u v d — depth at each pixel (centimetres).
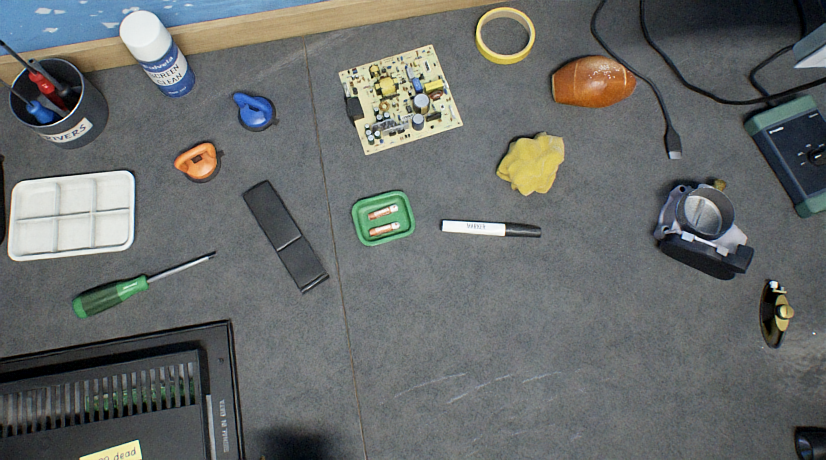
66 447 87.6
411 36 111.5
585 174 102.8
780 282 96.6
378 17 112.1
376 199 101.4
